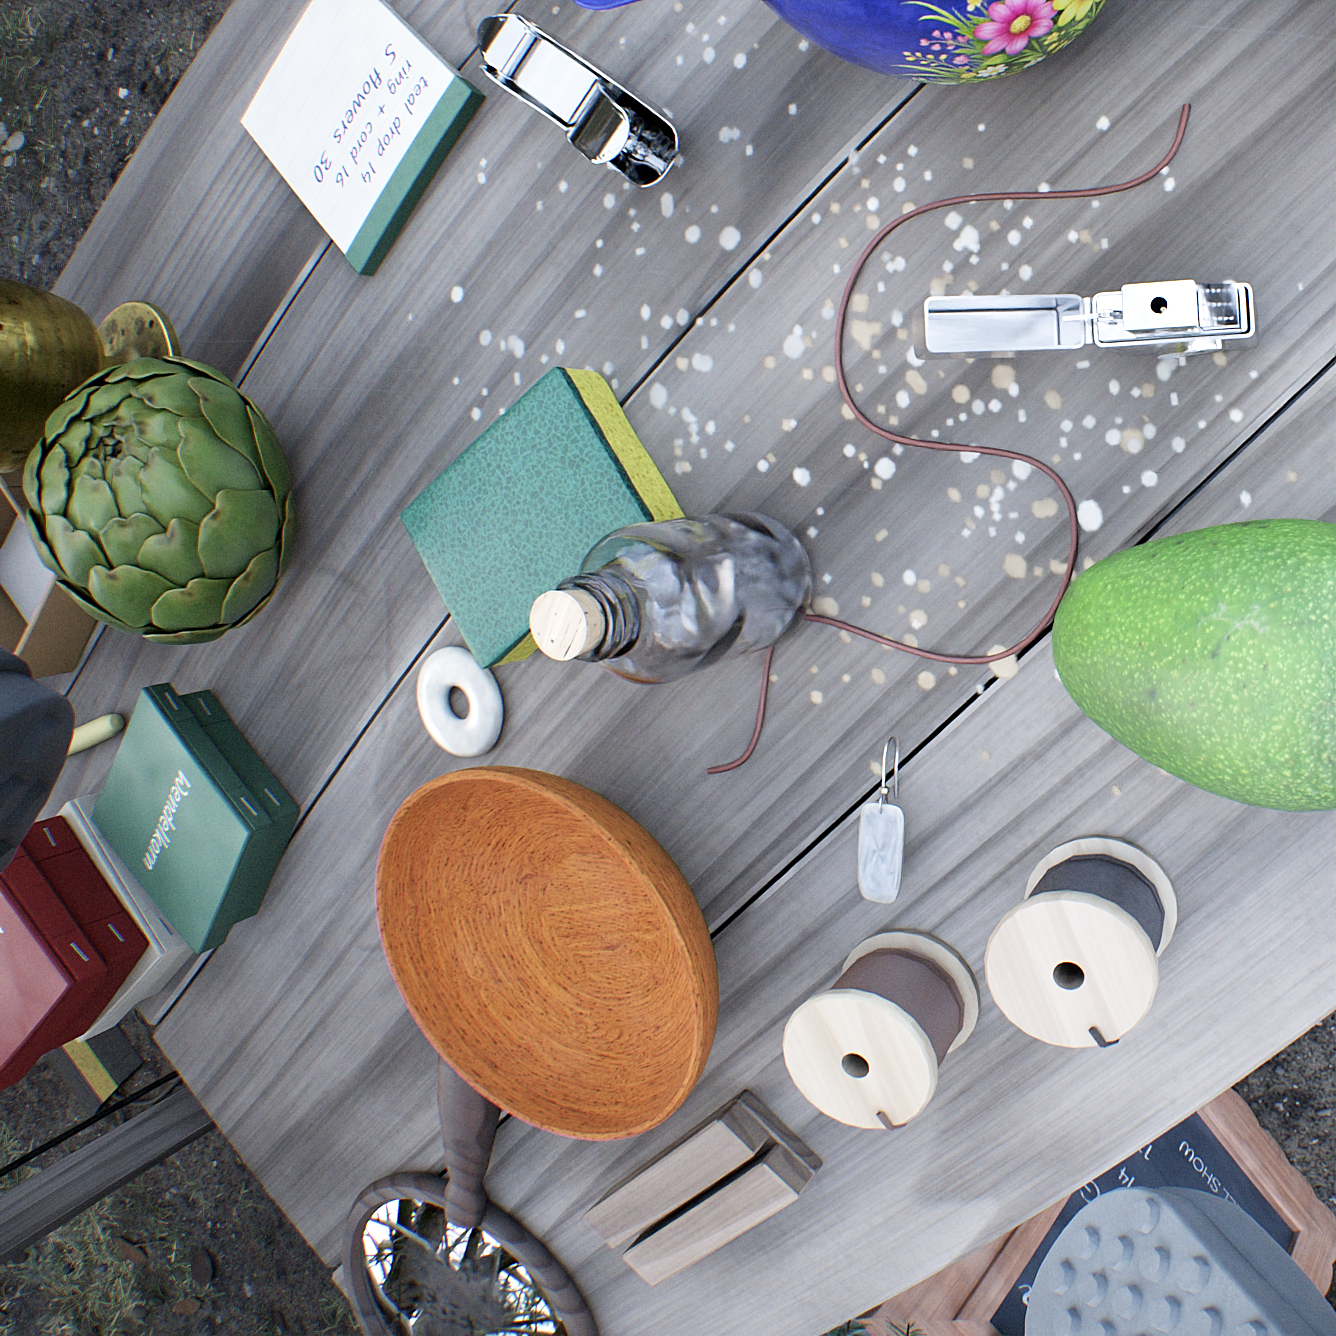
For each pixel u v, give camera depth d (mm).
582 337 345
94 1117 1070
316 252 363
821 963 336
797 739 336
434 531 327
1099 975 273
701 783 340
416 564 355
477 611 325
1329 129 313
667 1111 286
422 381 354
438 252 353
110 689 385
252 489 310
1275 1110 1075
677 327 340
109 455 273
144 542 273
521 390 348
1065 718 324
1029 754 326
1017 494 326
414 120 346
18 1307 1353
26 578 380
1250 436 322
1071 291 323
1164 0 319
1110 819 323
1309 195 314
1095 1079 324
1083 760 324
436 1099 361
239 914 359
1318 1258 991
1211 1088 320
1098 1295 77
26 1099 1350
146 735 339
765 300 336
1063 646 285
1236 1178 989
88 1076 1315
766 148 336
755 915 339
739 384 337
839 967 335
